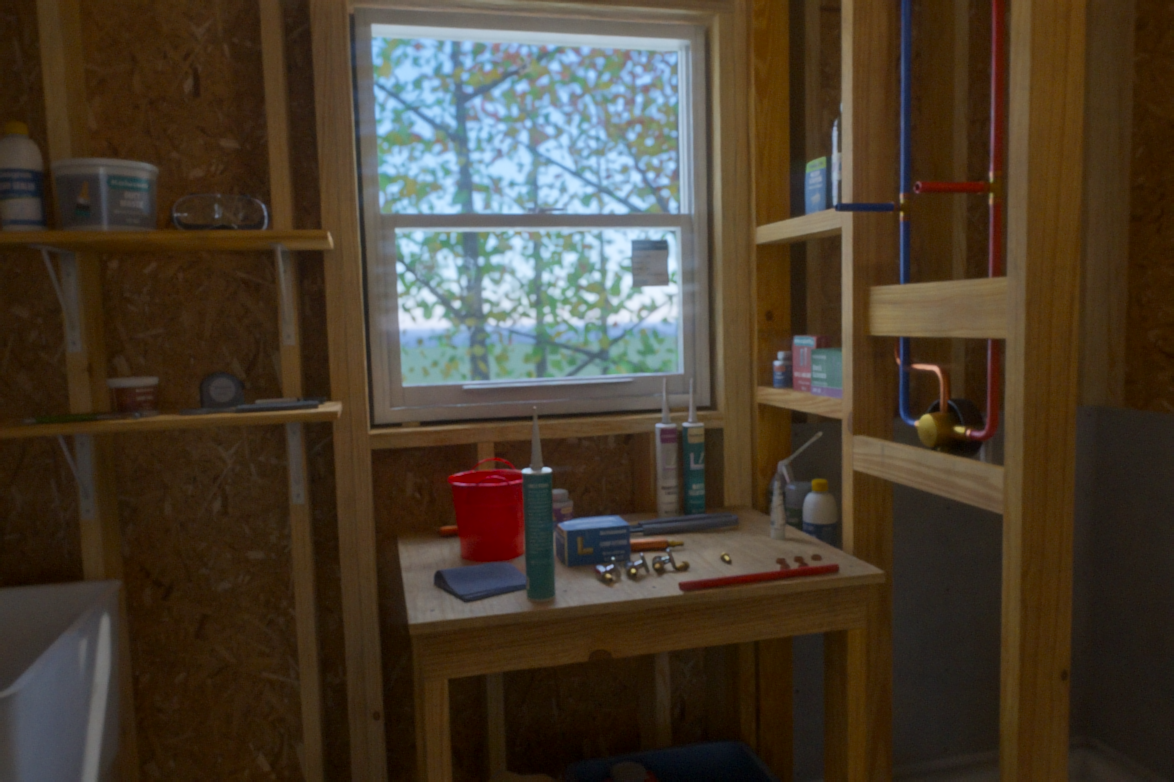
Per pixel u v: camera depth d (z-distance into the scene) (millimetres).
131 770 1921
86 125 1834
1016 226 1223
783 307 2071
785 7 2011
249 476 1985
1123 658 2291
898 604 2241
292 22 1929
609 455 2186
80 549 1914
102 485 1819
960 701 2311
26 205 1604
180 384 1935
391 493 2065
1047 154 1202
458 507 1693
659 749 1948
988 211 2388
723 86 2032
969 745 2330
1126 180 2334
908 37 1507
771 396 1999
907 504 2223
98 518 1789
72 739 1428
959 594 2283
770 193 2040
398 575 2085
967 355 2410
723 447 2110
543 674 2192
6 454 1864
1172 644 2146
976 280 1342
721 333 2087
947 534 2259
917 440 2215
